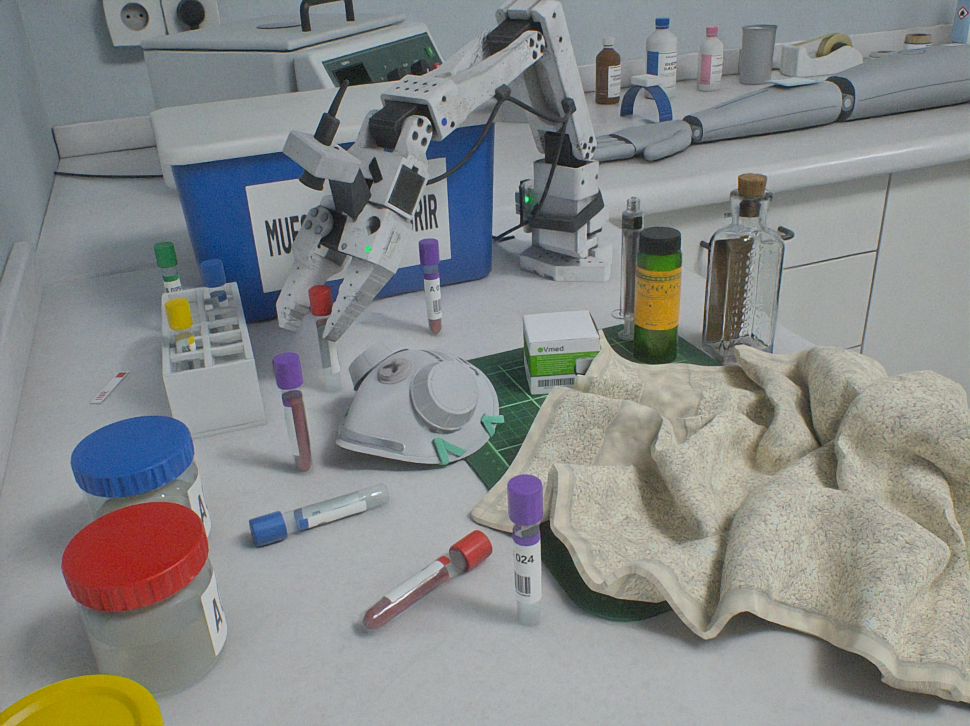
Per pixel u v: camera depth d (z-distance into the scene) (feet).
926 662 1.228
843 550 1.376
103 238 3.337
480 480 1.792
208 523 1.643
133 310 2.688
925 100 4.460
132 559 1.264
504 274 2.799
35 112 4.064
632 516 1.612
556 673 1.330
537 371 2.049
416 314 2.553
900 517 1.418
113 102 4.597
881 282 4.447
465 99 2.108
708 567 1.409
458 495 1.750
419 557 1.587
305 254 2.034
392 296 2.683
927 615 1.321
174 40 3.436
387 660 1.371
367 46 3.496
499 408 2.031
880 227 4.313
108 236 3.356
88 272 3.010
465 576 1.535
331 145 1.875
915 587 1.284
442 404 1.793
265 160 2.340
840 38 5.565
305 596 1.510
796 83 4.198
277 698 1.314
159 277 2.932
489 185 2.625
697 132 4.074
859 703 1.253
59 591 1.553
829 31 5.948
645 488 1.653
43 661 1.405
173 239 3.283
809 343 2.267
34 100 4.117
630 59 5.493
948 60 4.426
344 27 3.536
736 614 1.421
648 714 1.254
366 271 1.993
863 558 1.335
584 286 2.678
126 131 4.617
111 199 3.819
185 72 3.454
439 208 2.591
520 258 2.814
